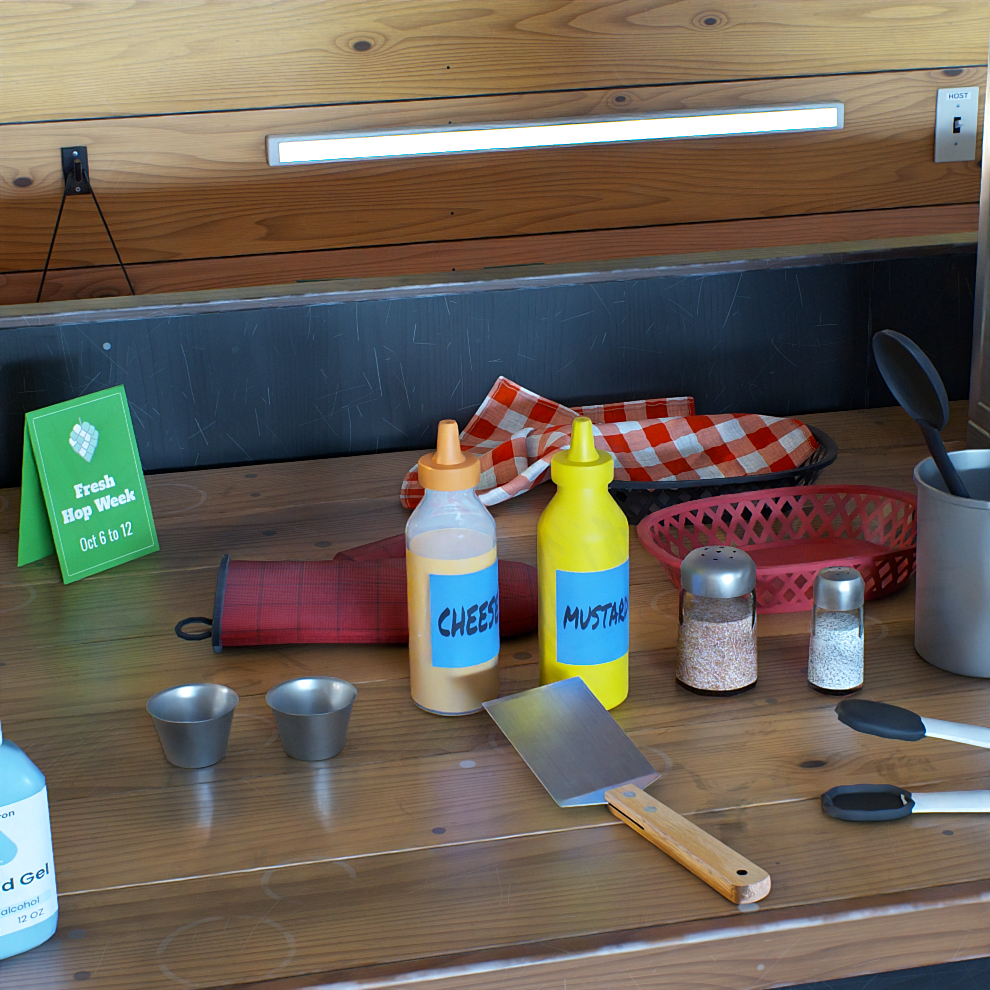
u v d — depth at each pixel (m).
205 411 2.101
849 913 1.332
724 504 1.865
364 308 2.102
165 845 1.424
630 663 1.671
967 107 3.566
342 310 2.098
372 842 1.422
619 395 2.190
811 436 2.010
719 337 2.194
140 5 3.233
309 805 1.470
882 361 1.562
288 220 3.386
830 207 3.577
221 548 1.905
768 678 1.642
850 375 2.239
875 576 1.756
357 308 2.101
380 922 1.332
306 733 1.516
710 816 1.447
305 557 1.884
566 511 1.548
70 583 1.838
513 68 3.387
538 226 3.478
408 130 3.351
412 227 3.433
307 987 1.267
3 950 1.296
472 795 1.479
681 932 1.314
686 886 1.365
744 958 1.323
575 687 1.541
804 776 1.496
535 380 2.165
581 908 1.343
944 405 1.523
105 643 1.723
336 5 3.296
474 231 3.457
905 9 3.495
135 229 3.338
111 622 1.761
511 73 3.389
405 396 2.141
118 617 1.770
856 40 3.494
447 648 1.568
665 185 3.502
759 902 1.346
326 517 1.970
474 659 1.574
